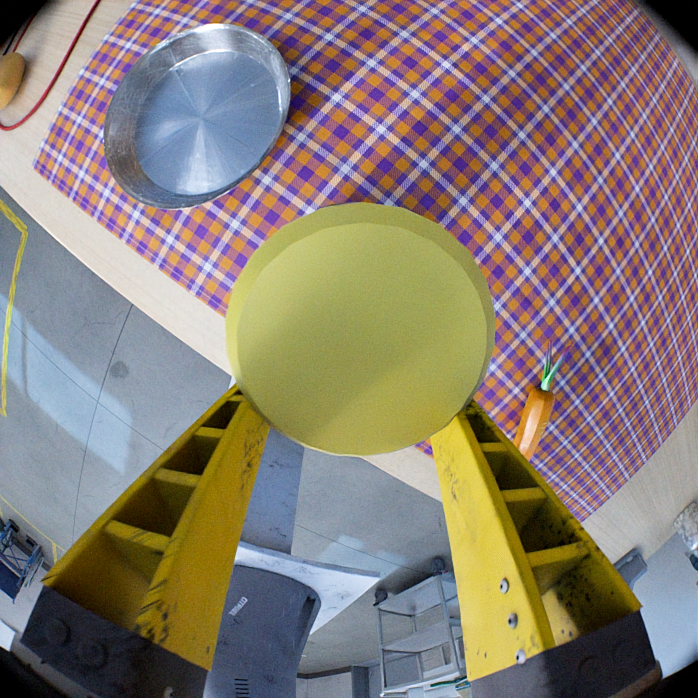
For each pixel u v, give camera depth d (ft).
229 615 1.118
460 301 0.208
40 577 7.445
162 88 0.570
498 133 0.683
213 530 0.168
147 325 3.948
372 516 5.516
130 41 0.499
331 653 9.751
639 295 0.865
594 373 0.993
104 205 0.728
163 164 0.666
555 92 0.606
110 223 0.754
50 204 0.700
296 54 0.592
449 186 0.752
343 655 9.928
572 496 1.287
